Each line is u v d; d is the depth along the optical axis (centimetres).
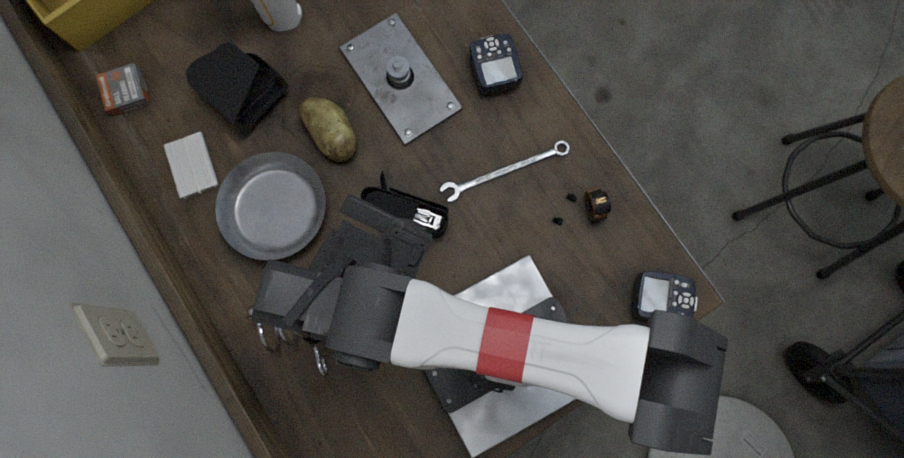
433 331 45.9
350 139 85.3
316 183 85.3
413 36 92.5
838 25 190.8
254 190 87.0
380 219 64.8
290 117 90.1
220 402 76.7
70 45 92.3
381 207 83.6
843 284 175.9
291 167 86.9
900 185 123.4
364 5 93.4
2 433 40.8
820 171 182.1
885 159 124.4
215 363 76.8
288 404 82.7
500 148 89.3
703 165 182.5
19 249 55.7
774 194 180.8
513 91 90.9
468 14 93.2
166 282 78.7
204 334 78.6
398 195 84.0
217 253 86.4
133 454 53.0
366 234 63.3
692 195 180.8
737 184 181.4
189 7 93.4
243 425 75.4
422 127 89.0
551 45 189.5
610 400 41.9
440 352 45.6
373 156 89.0
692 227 179.0
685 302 81.2
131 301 70.5
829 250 177.7
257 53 92.0
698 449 44.7
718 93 186.6
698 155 183.0
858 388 170.6
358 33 92.6
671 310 81.2
